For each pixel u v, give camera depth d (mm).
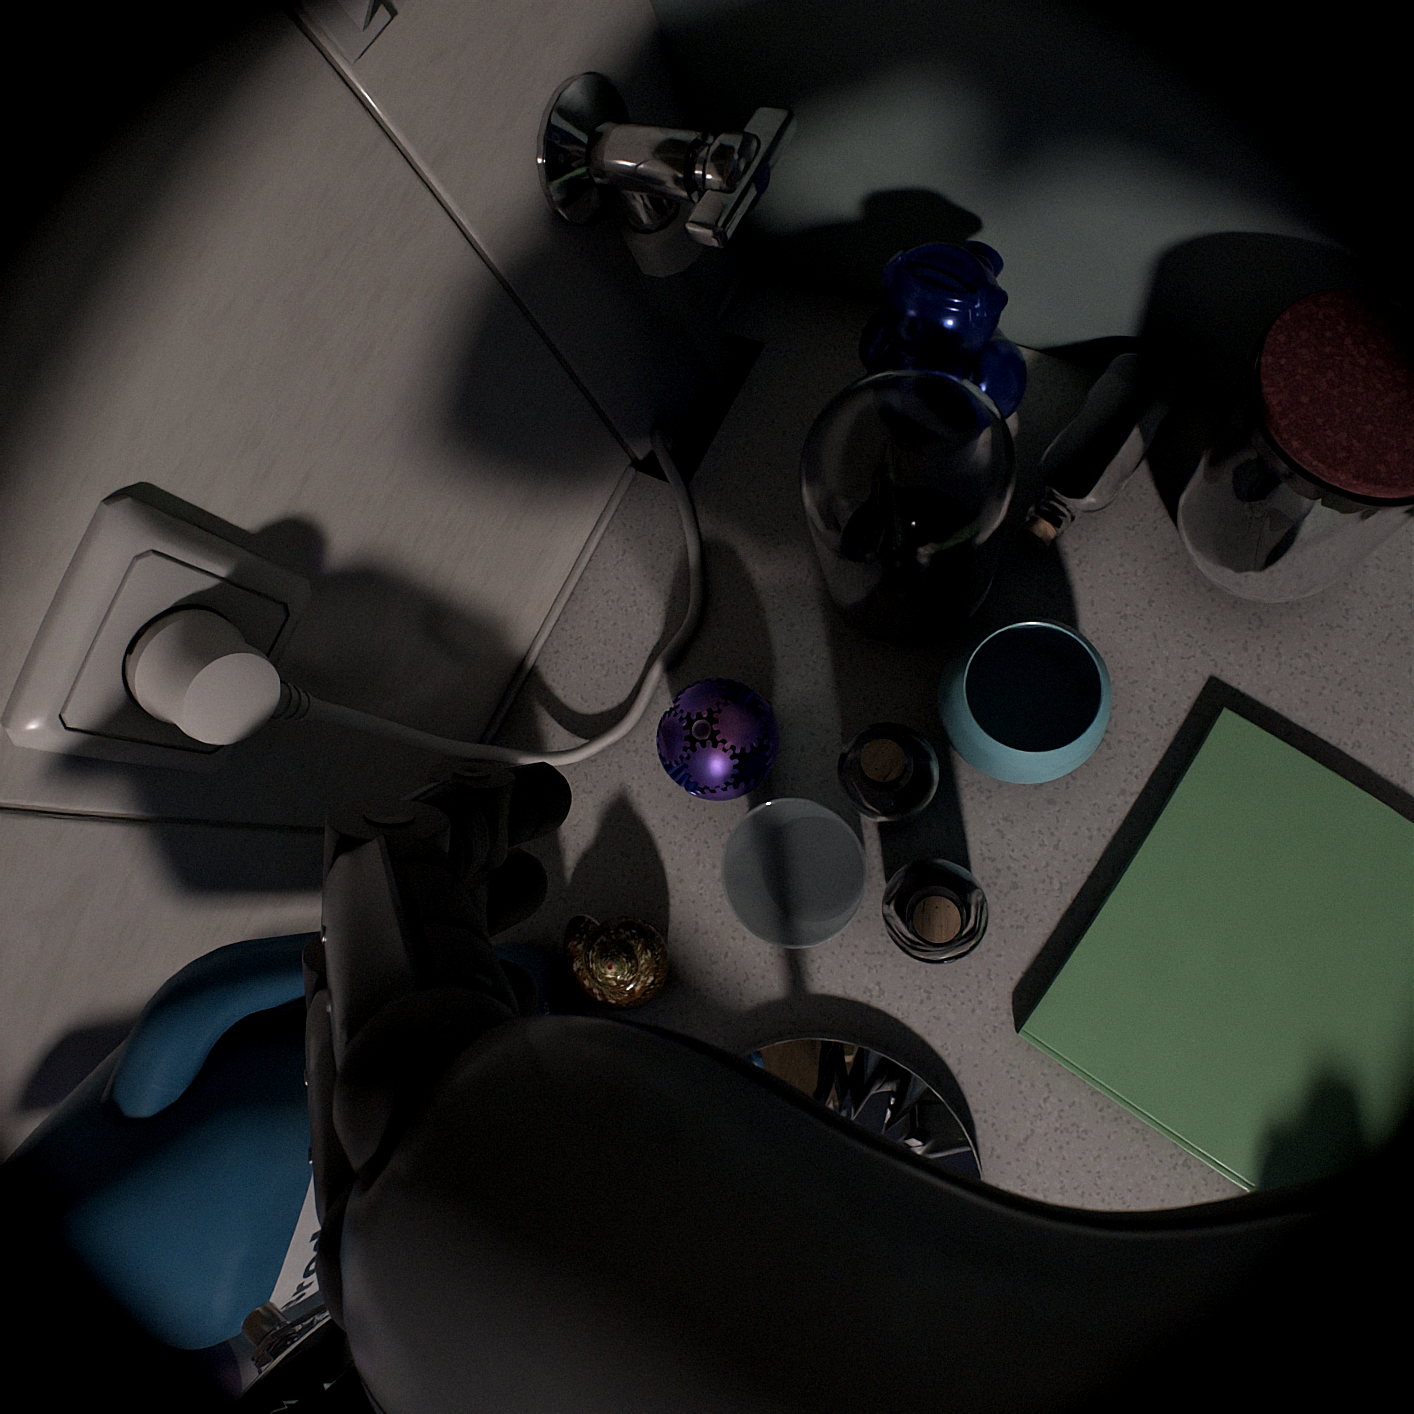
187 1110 170
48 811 217
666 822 375
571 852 388
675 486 399
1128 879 297
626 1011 363
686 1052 51
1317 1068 258
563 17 243
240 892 306
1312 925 270
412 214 236
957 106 253
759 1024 342
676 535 406
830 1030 332
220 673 209
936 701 346
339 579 283
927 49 235
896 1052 321
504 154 255
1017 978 312
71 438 179
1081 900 310
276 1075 189
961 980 319
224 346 204
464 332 281
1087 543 338
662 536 408
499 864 126
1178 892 290
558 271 307
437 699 367
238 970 185
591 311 337
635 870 375
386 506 287
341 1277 59
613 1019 55
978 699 338
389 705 339
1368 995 257
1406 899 259
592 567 418
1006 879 322
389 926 72
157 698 209
